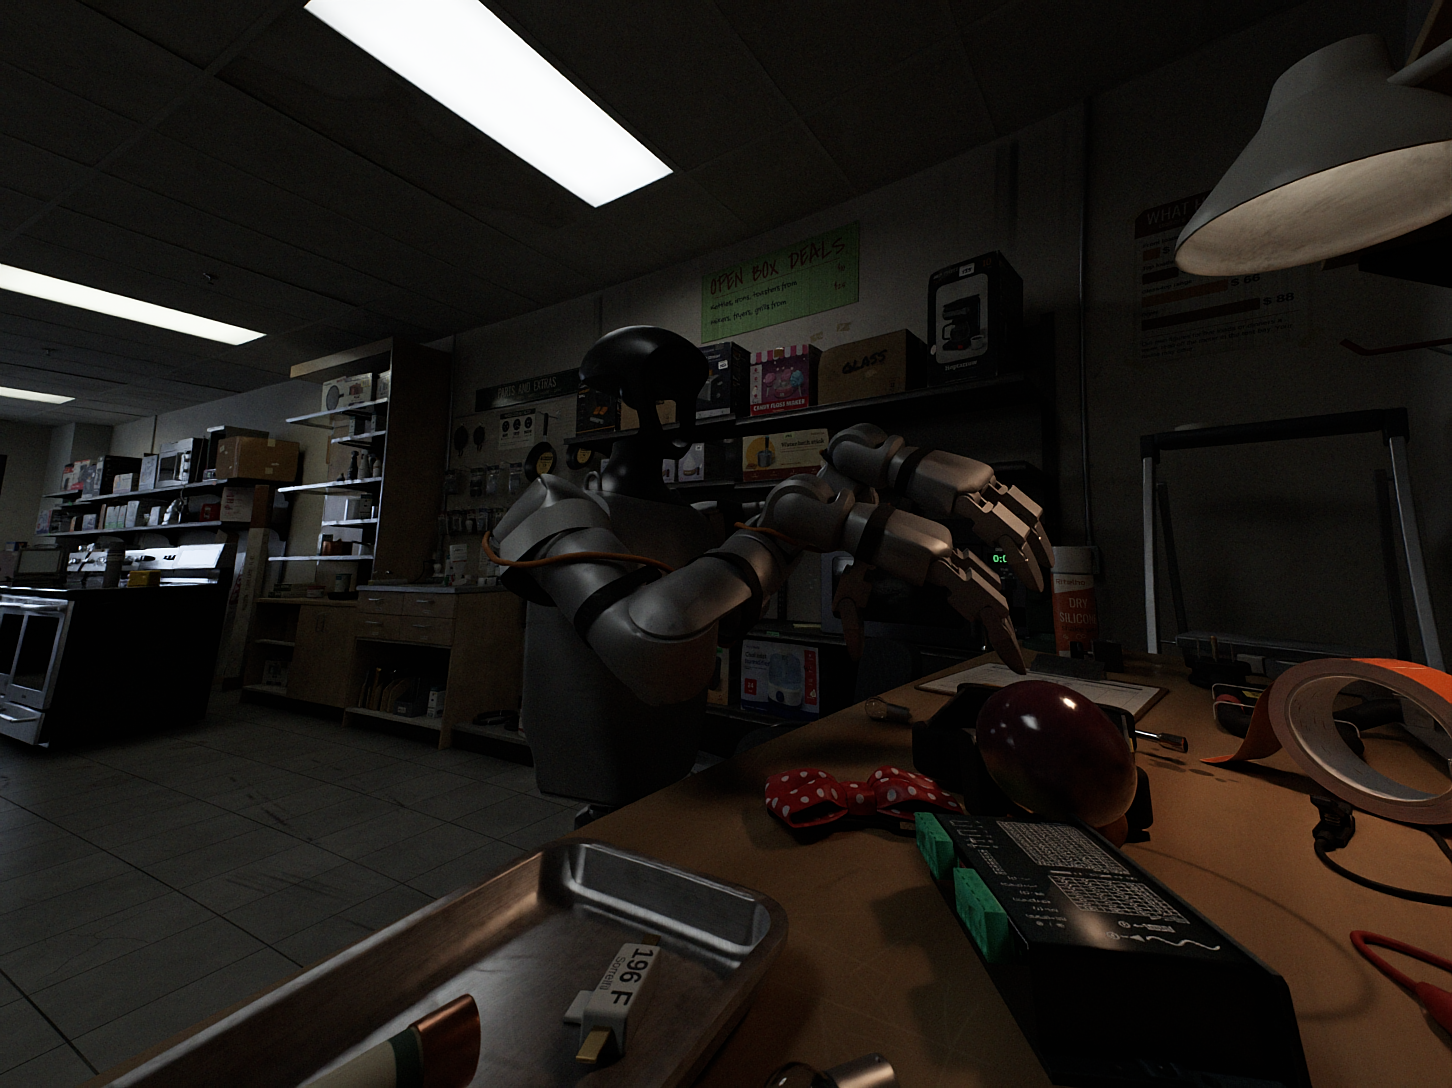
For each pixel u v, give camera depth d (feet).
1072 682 2.940
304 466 20.461
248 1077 0.717
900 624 7.412
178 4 7.676
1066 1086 0.730
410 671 14.081
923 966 0.887
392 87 8.429
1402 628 5.364
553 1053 0.727
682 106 8.303
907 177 9.588
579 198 10.305
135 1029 5.686
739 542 1.602
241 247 12.826
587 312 13.682
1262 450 6.949
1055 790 1.127
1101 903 0.861
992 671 3.109
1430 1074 0.827
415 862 7.877
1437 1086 0.812
